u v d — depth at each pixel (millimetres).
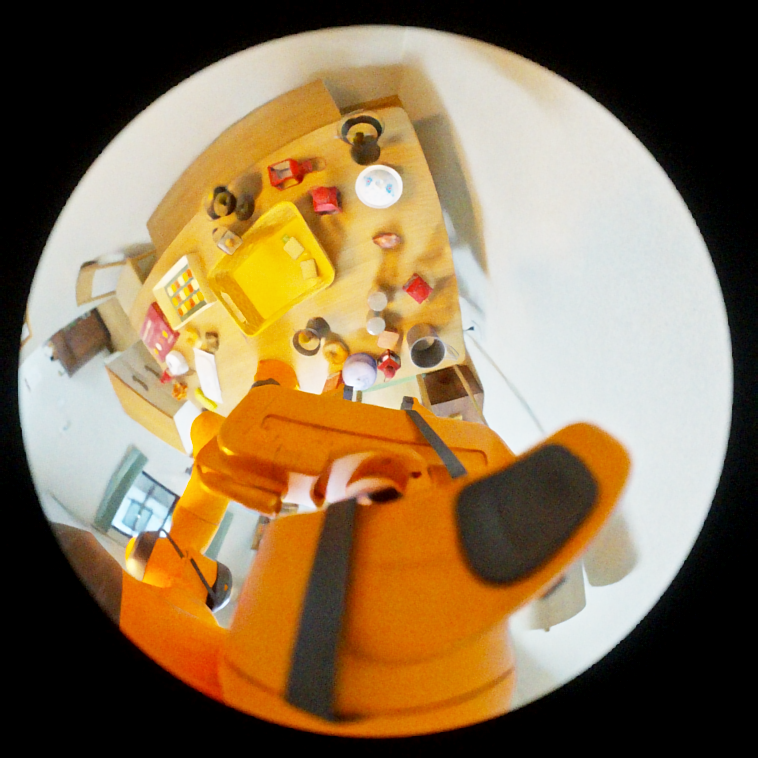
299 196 343
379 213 377
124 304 653
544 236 289
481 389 1106
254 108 235
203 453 79
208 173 381
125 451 1342
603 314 214
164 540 165
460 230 707
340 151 275
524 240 363
